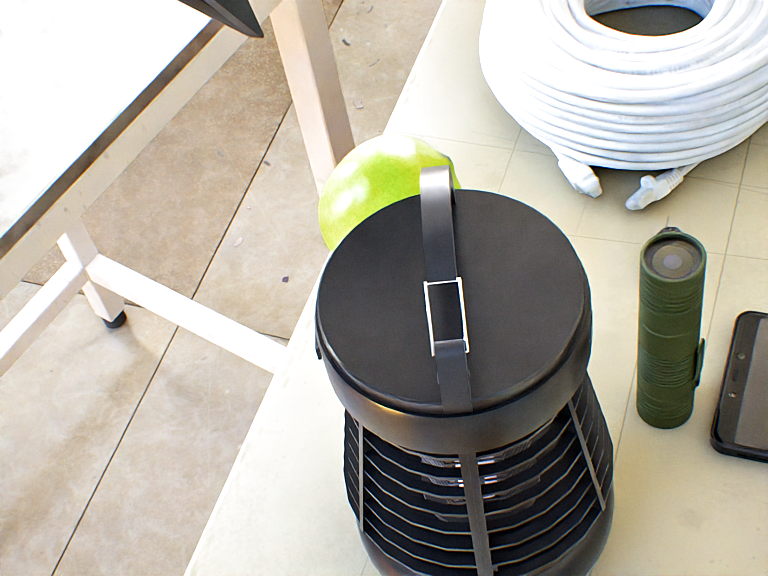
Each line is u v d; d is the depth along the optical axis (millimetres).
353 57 1924
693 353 578
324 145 1059
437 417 438
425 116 752
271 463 639
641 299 553
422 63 776
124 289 1571
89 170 829
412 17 1955
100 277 1587
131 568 1510
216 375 1643
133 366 1667
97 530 1543
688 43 682
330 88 1022
